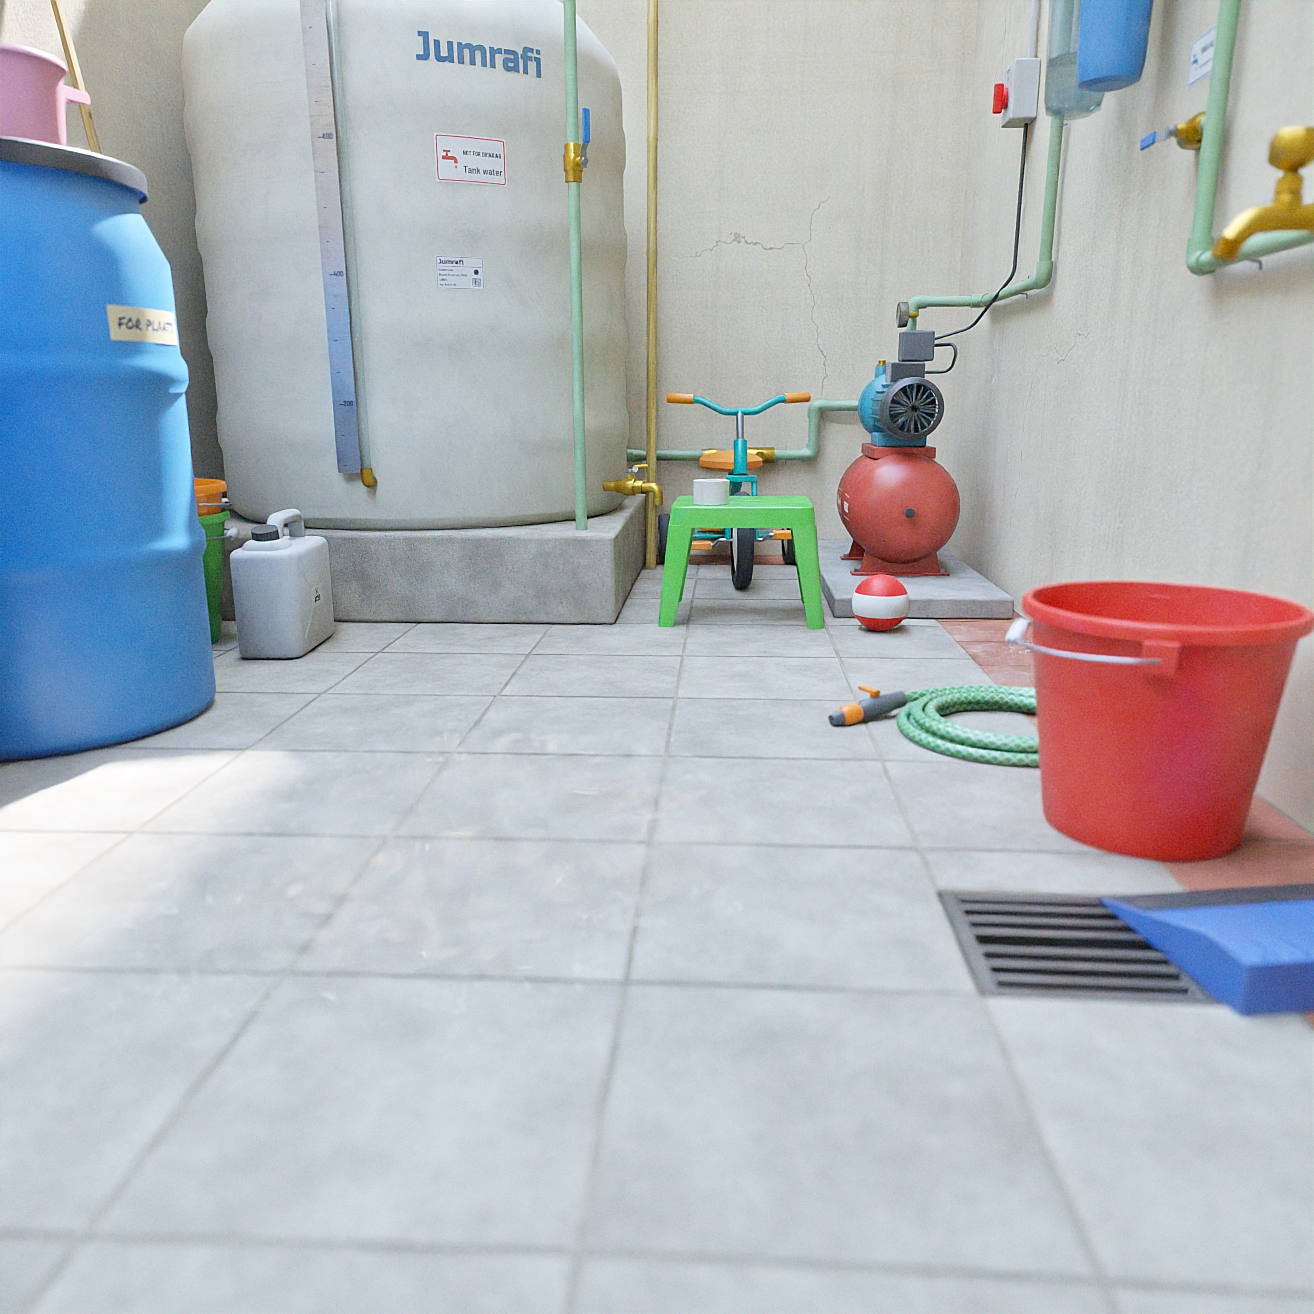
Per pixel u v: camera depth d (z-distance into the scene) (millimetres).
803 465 3333
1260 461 1377
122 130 2412
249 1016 895
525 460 2439
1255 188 1407
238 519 2628
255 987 935
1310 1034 865
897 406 2537
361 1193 696
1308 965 883
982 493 2849
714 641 2221
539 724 1662
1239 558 1428
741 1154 728
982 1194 692
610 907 1073
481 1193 694
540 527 2458
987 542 2787
